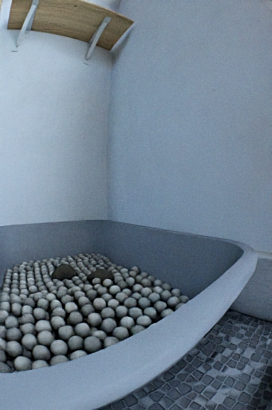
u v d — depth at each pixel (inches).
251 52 4.87
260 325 5.05
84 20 11.34
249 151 6.93
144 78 13.51
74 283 9.83
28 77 12.67
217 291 2.77
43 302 6.22
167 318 2.15
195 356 4.38
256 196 6.89
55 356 3.30
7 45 8.96
